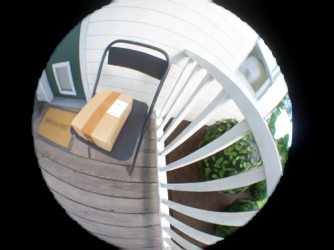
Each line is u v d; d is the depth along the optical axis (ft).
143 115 1.624
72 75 1.786
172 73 2.154
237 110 3.466
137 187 2.020
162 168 1.961
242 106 0.511
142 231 1.182
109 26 0.911
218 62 1.779
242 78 2.058
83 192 1.278
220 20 0.769
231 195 2.321
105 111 1.007
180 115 1.604
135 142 1.279
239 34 0.886
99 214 1.103
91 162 1.881
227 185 0.522
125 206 1.566
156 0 0.553
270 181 0.168
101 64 1.163
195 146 3.223
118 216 1.298
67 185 1.099
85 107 0.914
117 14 0.709
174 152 2.773
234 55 1.477
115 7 0.526
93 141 0.890
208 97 2.863
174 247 0.539
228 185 0.512
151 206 1.792
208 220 0.486
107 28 0.937
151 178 2.311
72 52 1.160
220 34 1.103
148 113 1.575
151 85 2.435
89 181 1.556
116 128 1.045
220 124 2.313
